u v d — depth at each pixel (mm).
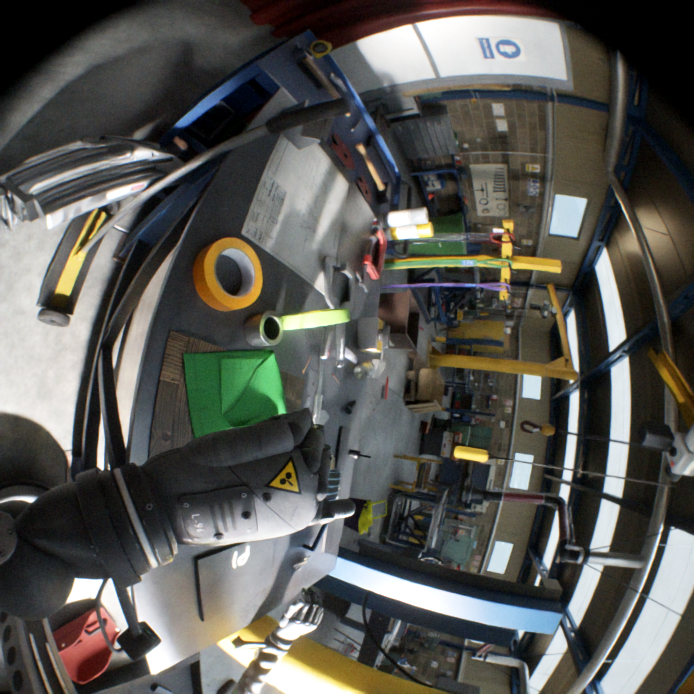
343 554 932
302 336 571
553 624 532
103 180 335
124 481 107
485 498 3910
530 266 1229
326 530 788
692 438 697
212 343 382
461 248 2995
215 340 386
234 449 137
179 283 310
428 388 4160
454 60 503
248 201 363
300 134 366
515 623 596
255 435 143
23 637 209
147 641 121
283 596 642
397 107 1460
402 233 918
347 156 613
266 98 470
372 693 663
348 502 219
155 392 315
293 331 542
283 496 148
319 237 554
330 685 707
